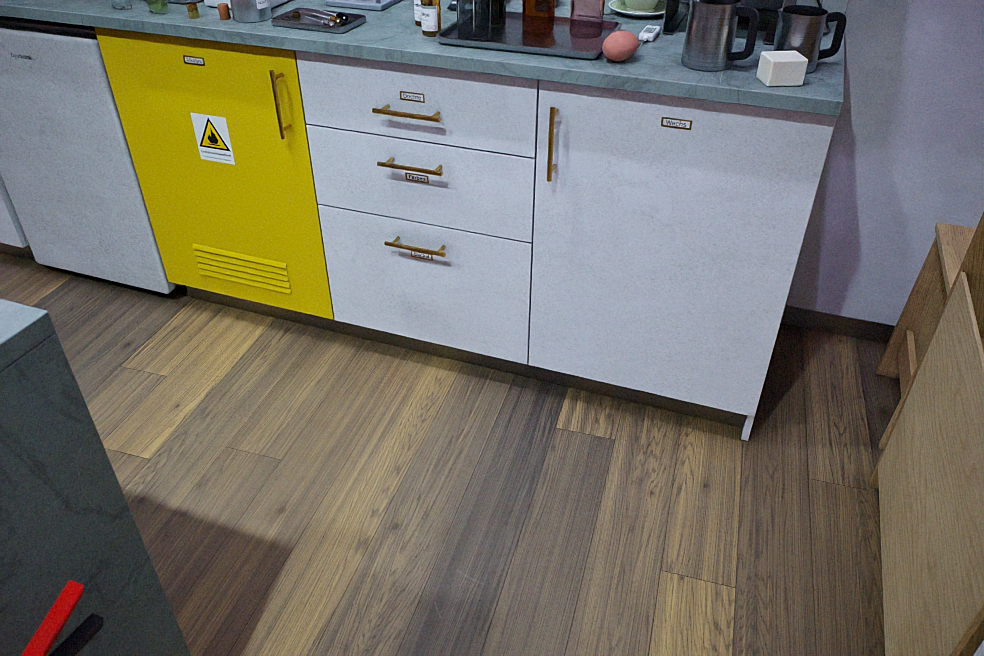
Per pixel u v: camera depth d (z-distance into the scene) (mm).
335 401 2135
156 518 1805
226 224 2207
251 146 2015
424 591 1646
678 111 1572
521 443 2004
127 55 1991
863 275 2250
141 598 1147
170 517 1807
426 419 2077
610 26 1802
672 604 1620
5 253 2774
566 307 1948
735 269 1725
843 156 2084
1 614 908
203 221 2233
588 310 1930
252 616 1597
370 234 2040
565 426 2055
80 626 907
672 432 2036
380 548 1736
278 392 2166
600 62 1606
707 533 1769
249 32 1790
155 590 1175
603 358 1998
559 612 1605
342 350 2320
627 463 1946
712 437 2021
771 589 1649
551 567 1695
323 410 2106
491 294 2010
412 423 2064
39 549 942
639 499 1851
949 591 1196
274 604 1620
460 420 2074
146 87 2028
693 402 1975
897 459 1676
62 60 2085
